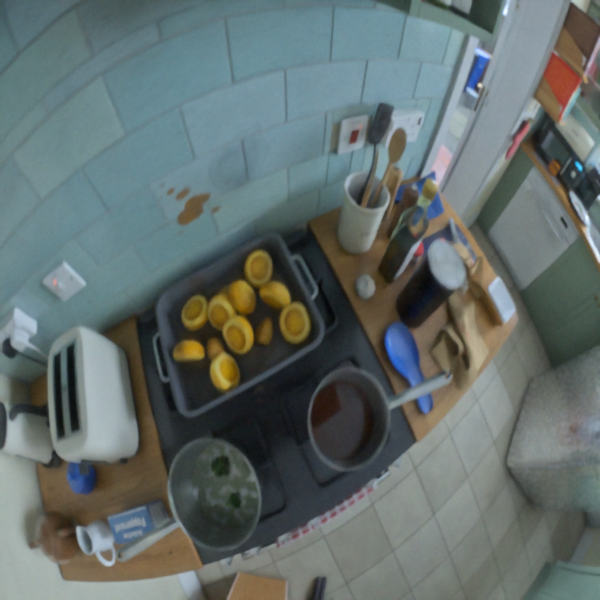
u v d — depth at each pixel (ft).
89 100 0.735
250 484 1.423
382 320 1.986
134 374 1.833
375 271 2.170
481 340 1.836
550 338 4.257
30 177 0.733
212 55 0.931
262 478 1.364
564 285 3.456
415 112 1.744
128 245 1.504
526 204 4.116
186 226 1.692
